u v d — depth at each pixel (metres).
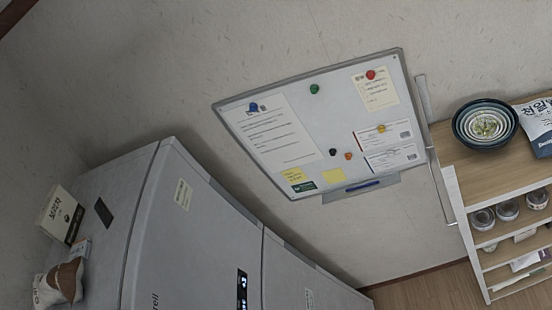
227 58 0.603
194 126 0.652
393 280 1.792
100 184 0.381
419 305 1.734
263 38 0.622
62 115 0.321
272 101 0.724
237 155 0.781
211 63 0.586
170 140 0.527
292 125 0.799
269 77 0.690
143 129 0.556
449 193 0.718
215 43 0.565
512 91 1.082
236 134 0.728
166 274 0.364
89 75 0.364
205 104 0.637
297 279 0.955
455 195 0.734
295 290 0.905
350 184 1.051
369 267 1.568
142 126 0.550
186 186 0.544
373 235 1.356
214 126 0.687
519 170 0.878
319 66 0.738
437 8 0.775
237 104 0.678
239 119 0.706
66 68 0.292
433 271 1.904
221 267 0.572
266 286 0.743
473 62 0.936
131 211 0.362
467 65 0.935
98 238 0.279
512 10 0.867
